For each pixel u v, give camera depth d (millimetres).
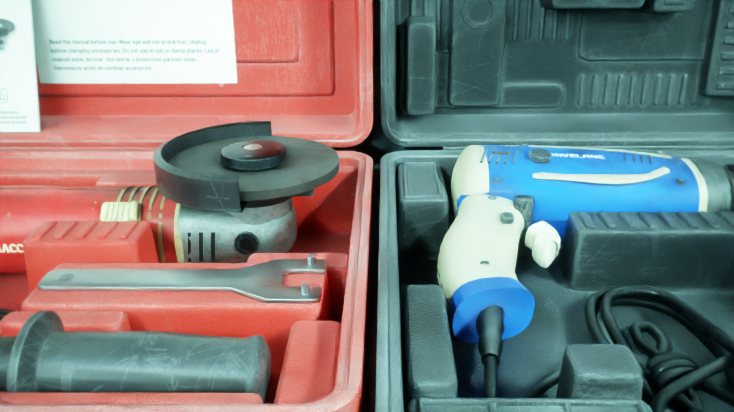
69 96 598
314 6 566
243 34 571
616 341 380
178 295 372
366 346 384
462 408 295
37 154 560
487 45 568
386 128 560
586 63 585
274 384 341
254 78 586
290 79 586
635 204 479
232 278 382
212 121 595
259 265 396
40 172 550
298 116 600
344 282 417
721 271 449
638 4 533
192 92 591
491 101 585
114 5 565
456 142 563
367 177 502
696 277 451
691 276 451
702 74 581
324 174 449
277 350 370
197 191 420
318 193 545
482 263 405
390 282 368
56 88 592
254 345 308
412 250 495
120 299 368
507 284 388
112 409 269
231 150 466
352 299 349
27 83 562
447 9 571
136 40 574
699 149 559
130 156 558
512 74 589
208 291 375
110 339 308
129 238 428
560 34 577
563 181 479
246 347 307
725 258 446
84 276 386
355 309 335
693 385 335
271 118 599
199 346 307
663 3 540
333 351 332
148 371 300
